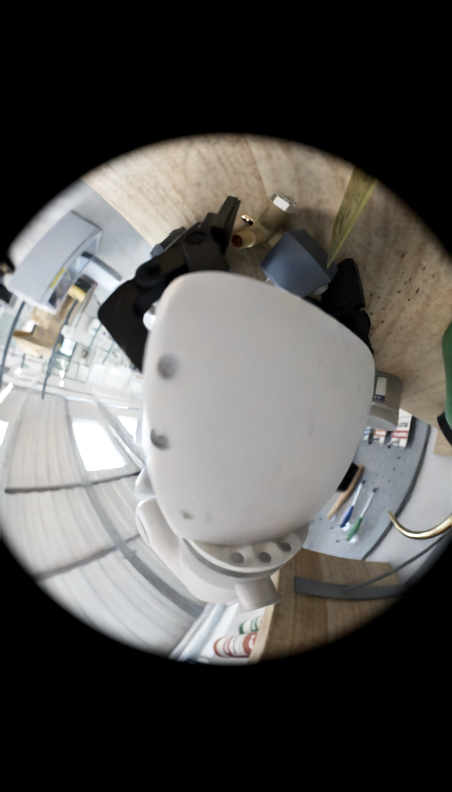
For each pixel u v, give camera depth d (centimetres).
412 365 7.5
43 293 30.5
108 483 214.5
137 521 9.6
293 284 6.4
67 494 119.0
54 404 299.7
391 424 10.8
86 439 321.7
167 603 49.5
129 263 87.4
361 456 41.8
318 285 5.4
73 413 354.0
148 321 252.3
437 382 5.3
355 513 27.5
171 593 54.9
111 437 389.2
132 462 332.0
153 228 5.8
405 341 6.4
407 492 12.6
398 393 10.8
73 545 55.1
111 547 91.0
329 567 10.2
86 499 142.1
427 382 6.8
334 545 25.6
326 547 28.3
